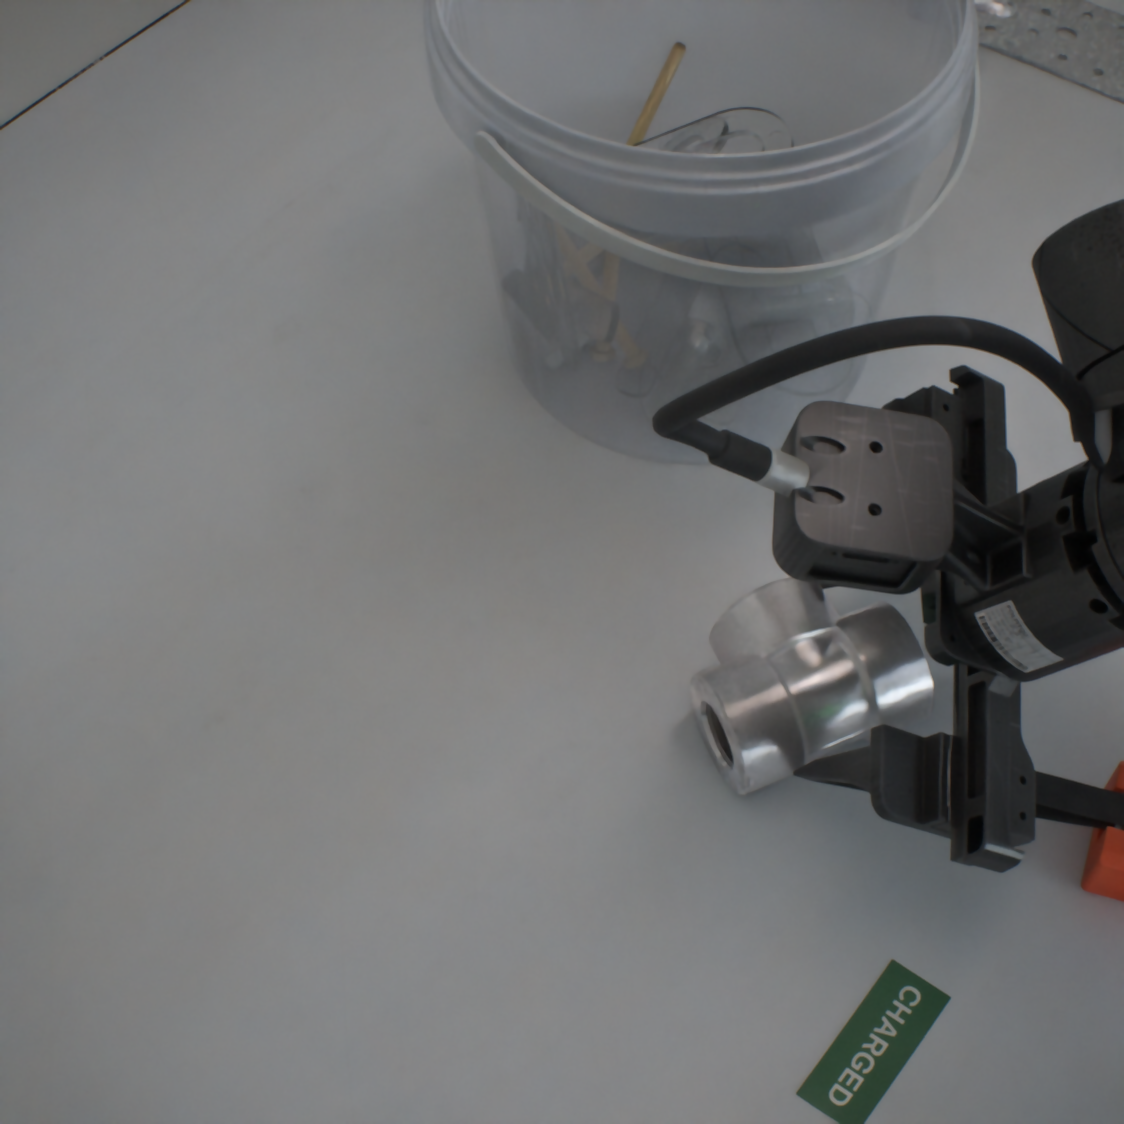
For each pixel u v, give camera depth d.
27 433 0.712
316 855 0.608
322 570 0.671
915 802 0.517
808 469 0.470
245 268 0.757
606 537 0.676
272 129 0.804
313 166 0.790
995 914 0.588
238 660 0.651
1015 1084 0.555
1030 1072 0.557
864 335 0.404
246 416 0.713
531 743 0.629
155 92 0.823
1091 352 0.463
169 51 0.839
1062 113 0.798
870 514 0.468
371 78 0.821
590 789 0.619
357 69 0.825
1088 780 0.614
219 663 0.651
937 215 0.763
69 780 0.626
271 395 0.718
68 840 0.613
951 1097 0.554
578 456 0.697
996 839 0.503
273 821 0.615
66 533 0.684
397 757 0.628
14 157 0.803
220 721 0.637
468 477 0.693
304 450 0.702
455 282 0.748
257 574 0.671
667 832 0.609
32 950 0.590
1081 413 0.452
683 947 0.586
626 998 0.577
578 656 0.648
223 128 0.806
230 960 0.587
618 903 0.596
